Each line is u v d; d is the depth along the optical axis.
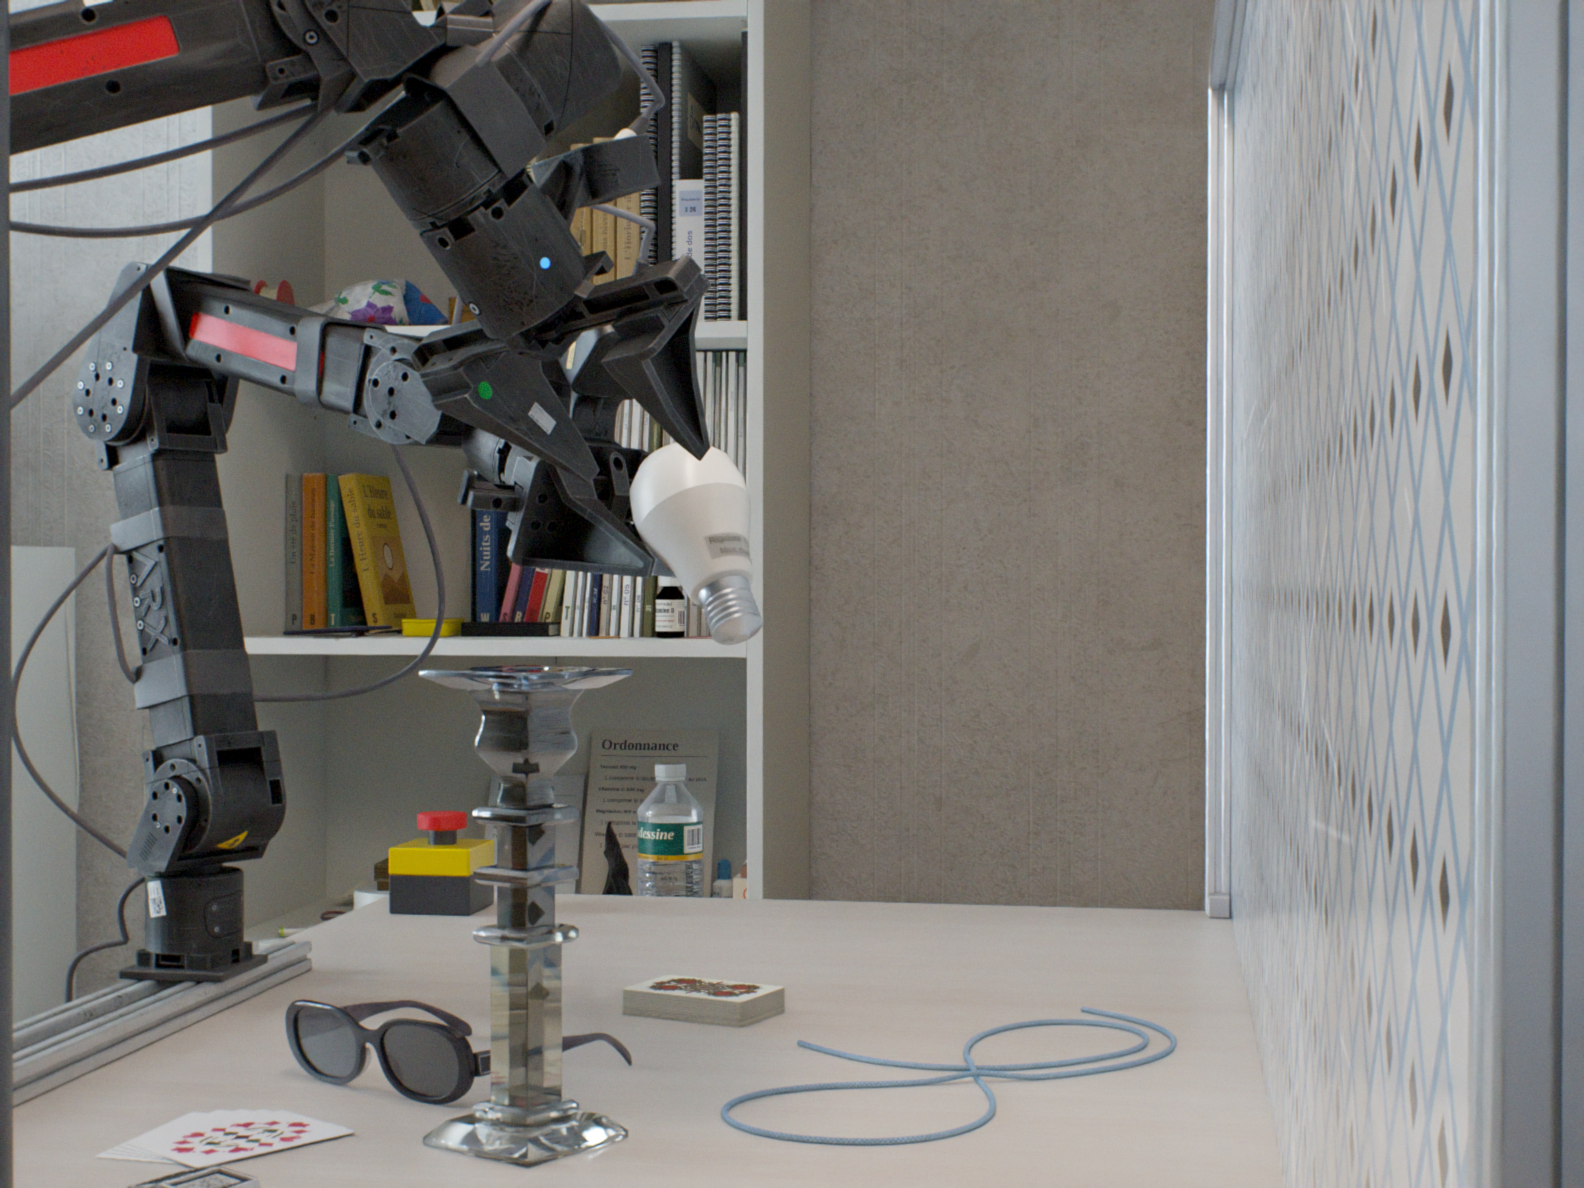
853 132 2.489
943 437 2.479
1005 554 2.471
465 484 1.111
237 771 1.375
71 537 2.633
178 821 1.353
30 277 2.636
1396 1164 0.519
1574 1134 0.242
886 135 2.484
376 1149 1.045
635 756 2.496
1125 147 2.445
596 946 1.616
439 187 0.950
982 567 2.475
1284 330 1.012
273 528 2.400
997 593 2.472
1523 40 0.237
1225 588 1.766
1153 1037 1.300
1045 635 2.465
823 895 2.506
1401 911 0.510
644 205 2.261
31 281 2.636
